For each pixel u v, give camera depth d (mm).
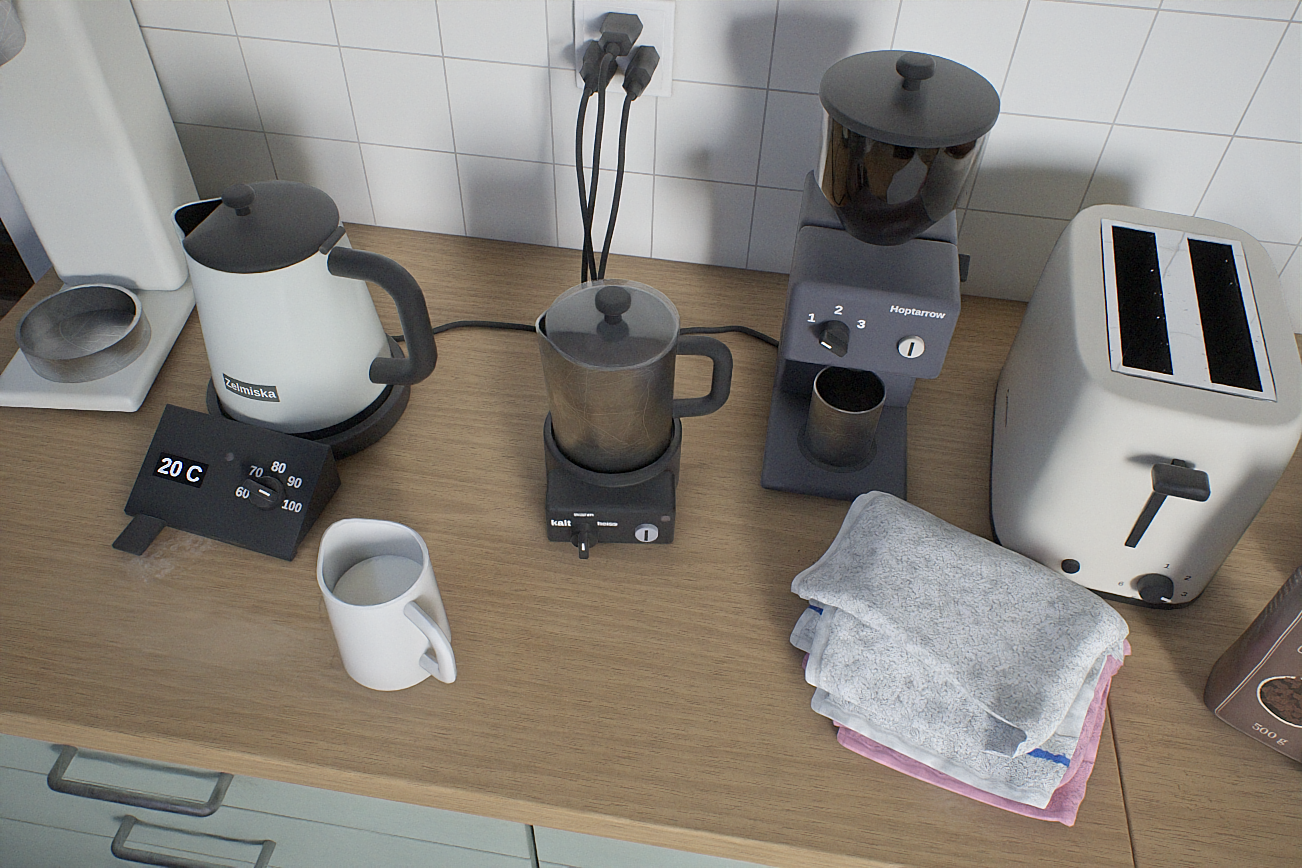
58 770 767
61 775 768
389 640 665
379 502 826
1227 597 780
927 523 746
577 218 1037
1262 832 655
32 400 873
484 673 721
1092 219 793
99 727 686
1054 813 648
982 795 662
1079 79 851
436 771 670
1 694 701
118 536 773
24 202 893
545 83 933
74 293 928
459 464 856
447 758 677
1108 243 770
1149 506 689
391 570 705
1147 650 746
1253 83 831
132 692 705
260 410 815
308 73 966
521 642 739
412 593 650
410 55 935
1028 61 847
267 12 927
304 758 675
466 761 676
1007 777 644
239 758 678
